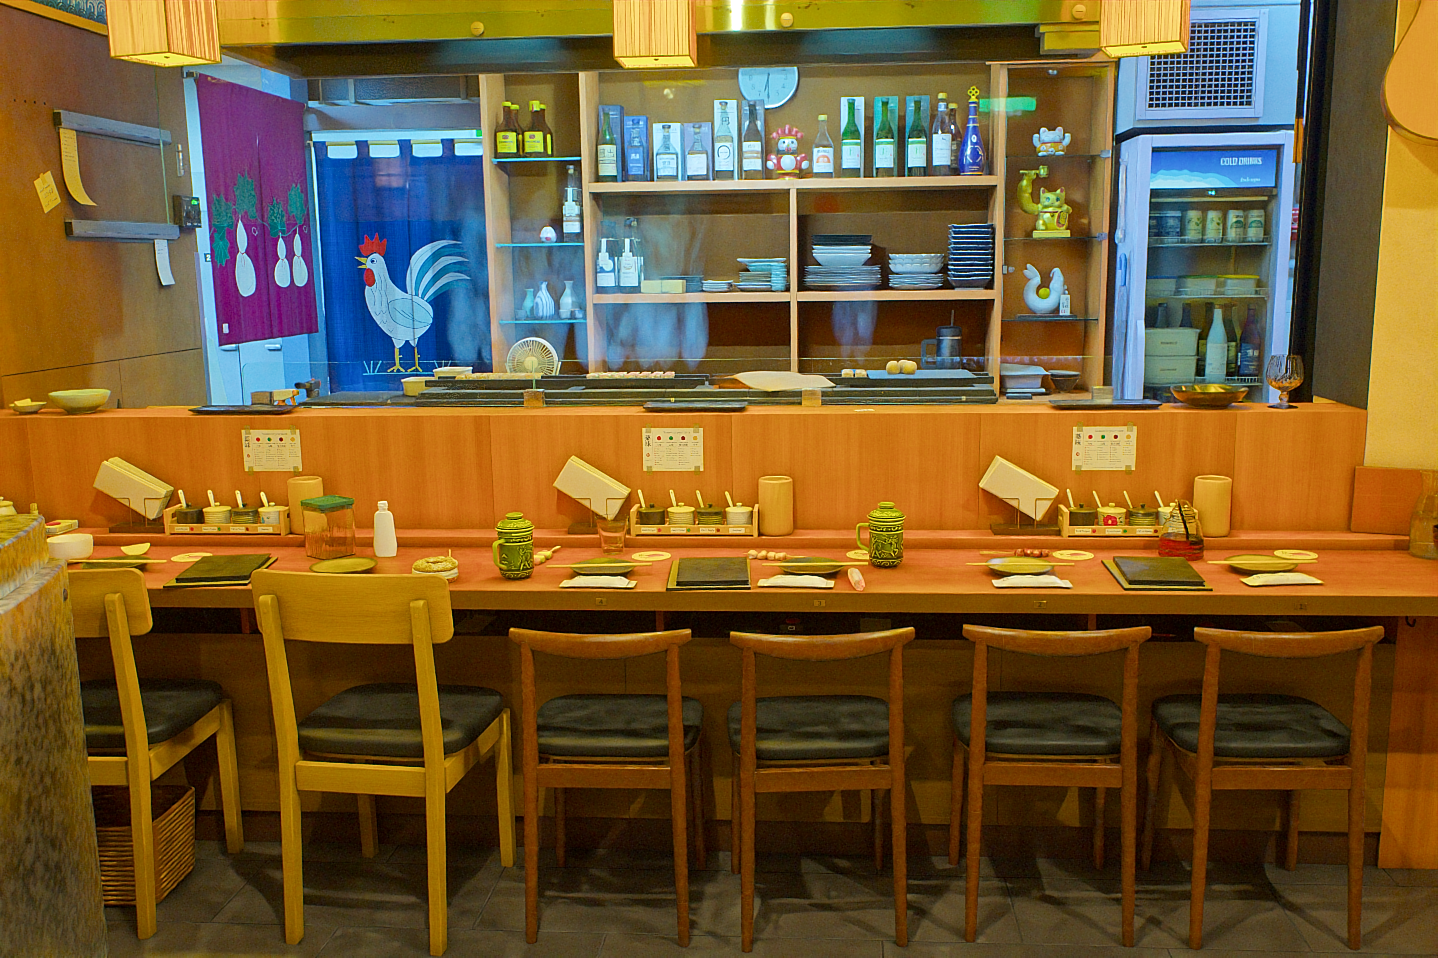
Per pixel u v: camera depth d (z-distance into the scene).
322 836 3.244
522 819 3.194
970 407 3.280
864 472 3.214
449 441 3.279
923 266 5.131
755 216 5.422
